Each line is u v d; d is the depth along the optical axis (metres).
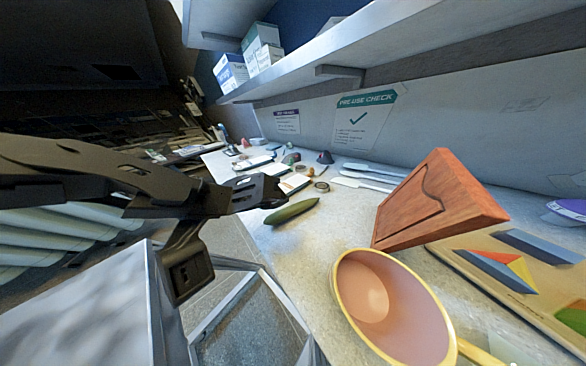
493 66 0.219
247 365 0.515
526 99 0.216
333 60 0.240
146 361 0.114
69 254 1.105
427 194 0.130
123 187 0.100
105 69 2.428
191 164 2.427
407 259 0.187
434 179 0.125
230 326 0.617
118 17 1.361
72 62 2.073
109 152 0.074
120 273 0.188
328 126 0.544
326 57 0.220
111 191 0.094
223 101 0.657
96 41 1.672
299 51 0.226
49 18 1.272
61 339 0.133
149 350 0.120
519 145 0.248
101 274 0.190
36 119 2.949
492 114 0.248
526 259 0.162
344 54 0.217
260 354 0.535
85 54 1.911
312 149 0.716
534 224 0.211
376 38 0.173
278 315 0.631
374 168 0.441
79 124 3.329
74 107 3.152
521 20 0.175
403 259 0.188
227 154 0.789
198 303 0.708
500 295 0.134
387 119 0.376
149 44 1.848
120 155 0.076
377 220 0.238
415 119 0.332
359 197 0.318
